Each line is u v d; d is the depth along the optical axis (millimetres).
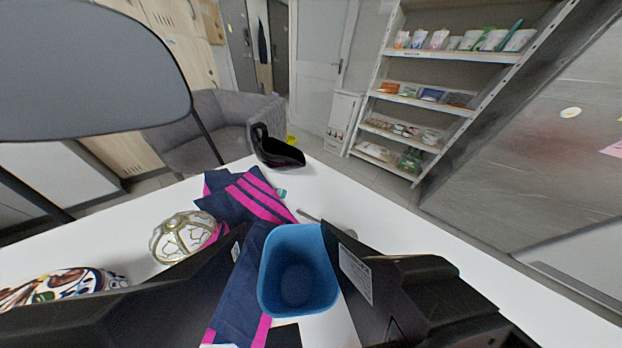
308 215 251
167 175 1259
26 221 787
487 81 1091
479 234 1015
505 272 211
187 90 463
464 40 901
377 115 1722
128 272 163
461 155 1007
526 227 841
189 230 130
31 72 288
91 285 122
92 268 132
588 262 755
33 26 277
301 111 2380
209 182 273
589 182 642
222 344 130
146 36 371
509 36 853
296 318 148
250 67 2647
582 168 638
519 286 197
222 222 170
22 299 111
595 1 630
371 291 60
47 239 179
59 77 311
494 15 954
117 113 385
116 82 366
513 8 902
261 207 249
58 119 324
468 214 1004
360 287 67
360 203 290
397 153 1769
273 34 3362
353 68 1663
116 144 947
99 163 925
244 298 138
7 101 278
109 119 378
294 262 183
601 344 159
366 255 70
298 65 2002
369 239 229
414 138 1363
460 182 952
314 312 85
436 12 1102
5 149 623
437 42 966
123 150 984
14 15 263
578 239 745
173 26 897
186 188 270
